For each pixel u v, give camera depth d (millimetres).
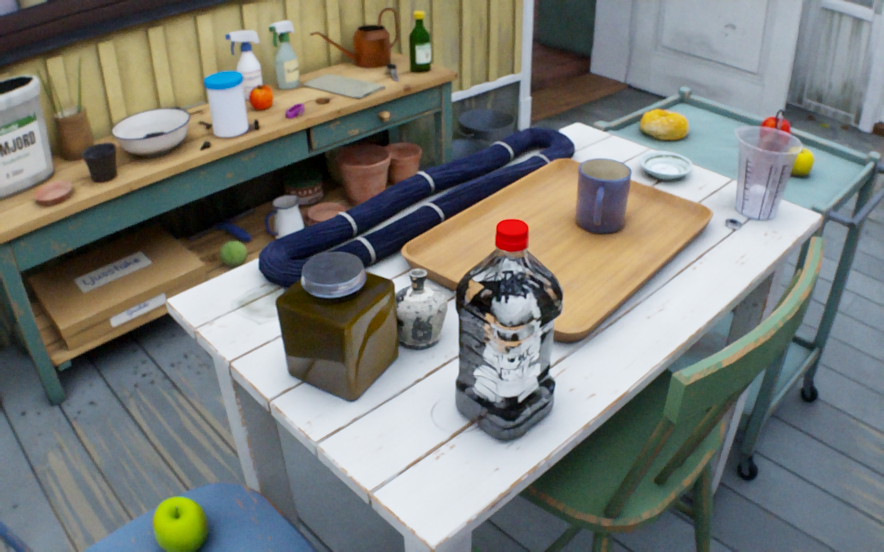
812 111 3593
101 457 1627
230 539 934
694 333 905
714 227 1127
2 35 1692
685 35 3417
